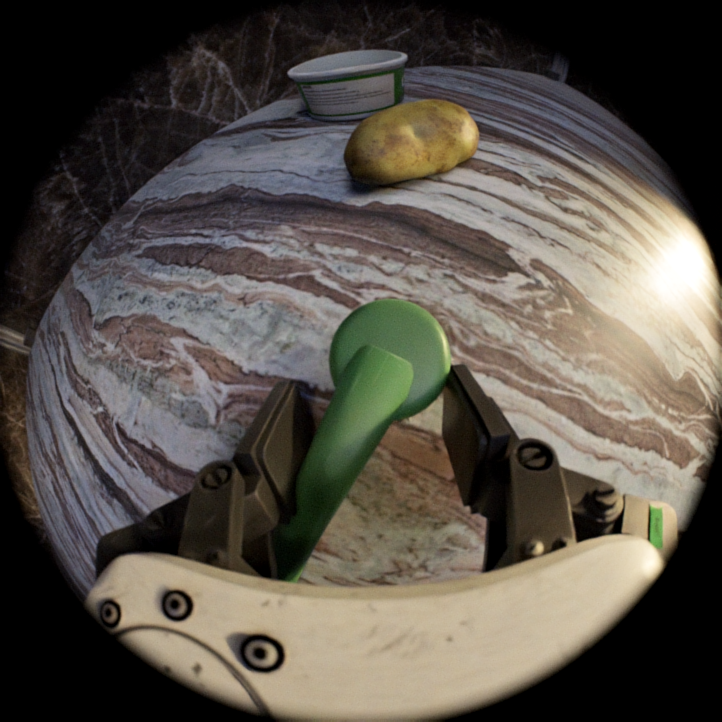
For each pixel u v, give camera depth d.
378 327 0.086
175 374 0.137
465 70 0.219
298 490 0.075
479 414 0.060
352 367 0.084
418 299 0.125
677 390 0.083
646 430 0.086
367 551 0.100
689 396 0.078
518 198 0.134
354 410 0.078
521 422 0.104
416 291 0.127
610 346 0.103
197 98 0.169
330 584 0.097
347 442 0.076
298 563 0.073
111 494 0.125
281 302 0.136
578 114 0.168
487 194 0.137
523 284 0.119
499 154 0.147
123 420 0.137
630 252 0.112
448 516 0.099
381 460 0.110
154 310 0.154
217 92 0.176
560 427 0.099
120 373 0.147
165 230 0.179
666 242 0.106
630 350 0.099
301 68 0.150
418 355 0.083
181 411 0.130
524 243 0.125
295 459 0.080
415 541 0.098
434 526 0.099
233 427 0.123
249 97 0.207
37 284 0.189
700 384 0.075
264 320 0.135
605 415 0.095
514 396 0.107
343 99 0.154
